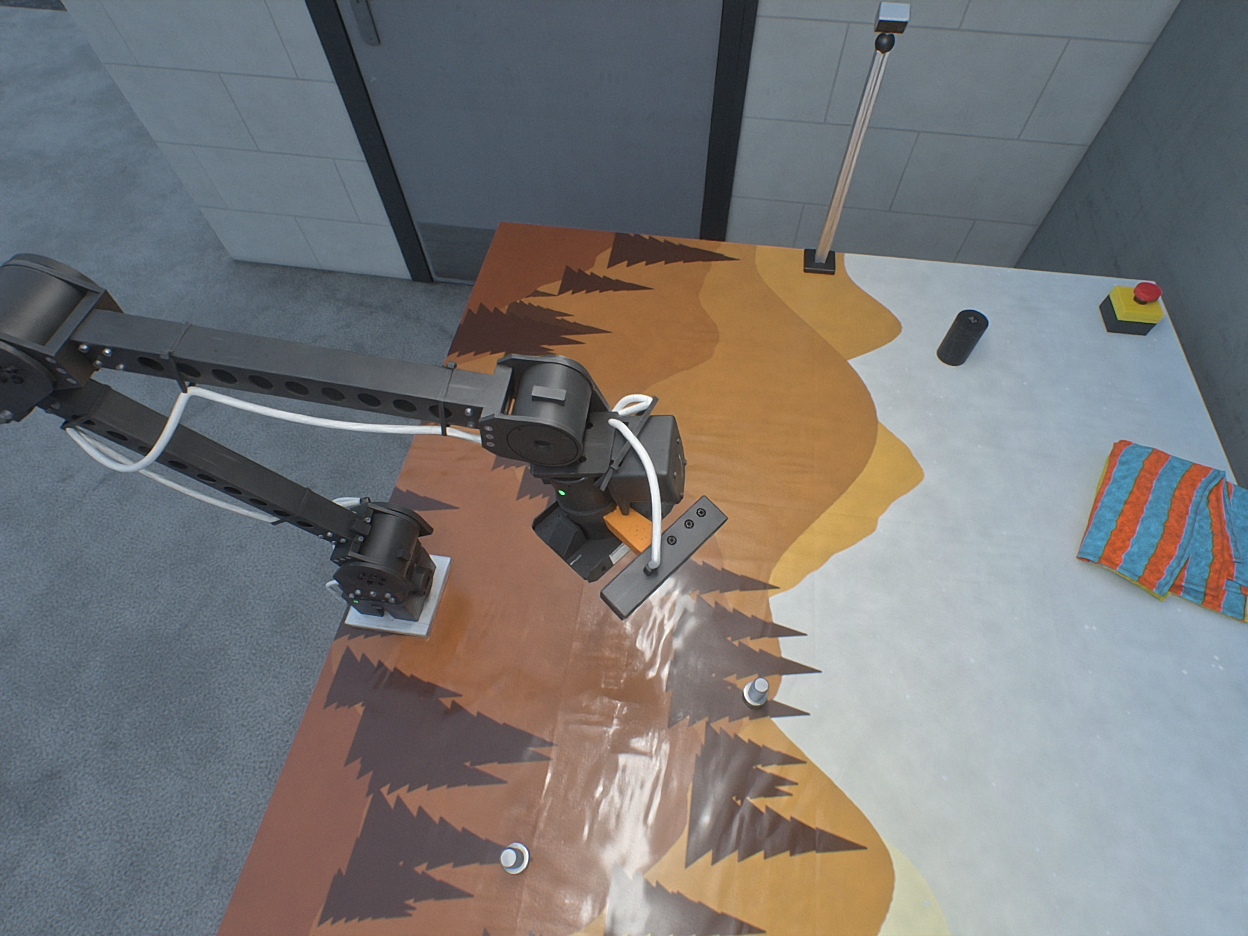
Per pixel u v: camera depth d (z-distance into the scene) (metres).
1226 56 1.258
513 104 1.852
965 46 1.553
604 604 0.918
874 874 0.745
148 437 0.597
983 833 0.766
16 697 1.677
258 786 1.565
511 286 1.264
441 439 1.071
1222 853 0.755
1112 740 0.820
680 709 0.842
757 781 0.797
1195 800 0.784
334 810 0.781
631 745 0.819
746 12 1.556
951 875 0.744
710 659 0.876
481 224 2.232
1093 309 1.226
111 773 1.581
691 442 1.066
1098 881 0.740
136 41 1.871
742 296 1.247
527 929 0.718
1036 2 1.459
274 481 0.683
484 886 0.739
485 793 0.790
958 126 1.711
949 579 0.937
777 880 0.742
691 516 0.560
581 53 1.705
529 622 0.904
